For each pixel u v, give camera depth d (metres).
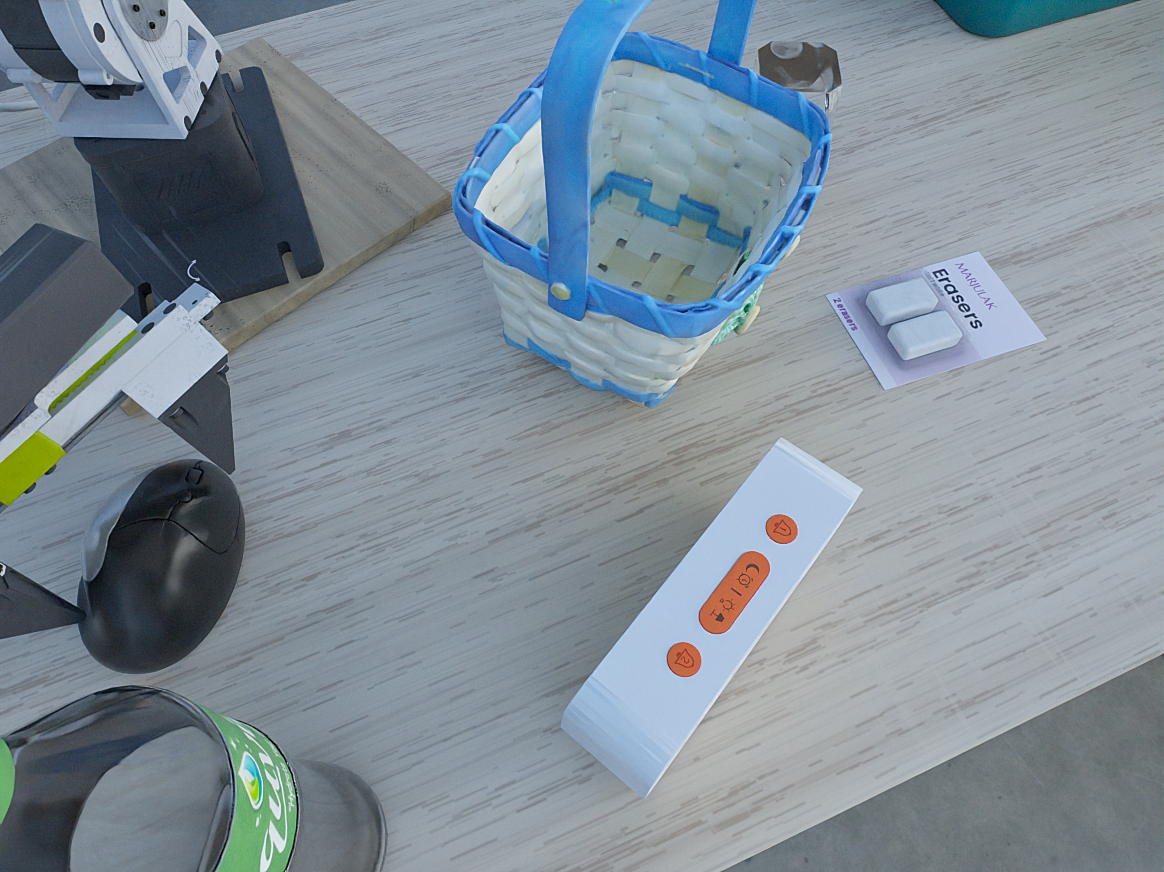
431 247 0.524
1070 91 0.588
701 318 0.344
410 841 0.349
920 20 0.634
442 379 0.471
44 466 0.311
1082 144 0.560
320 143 0.557
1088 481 0.429
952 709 0.372
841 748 0.365
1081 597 0.397
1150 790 1.209
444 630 0.396
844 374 0.467
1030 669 0.380
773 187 0.464
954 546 0.412
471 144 0.572
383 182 0.536
